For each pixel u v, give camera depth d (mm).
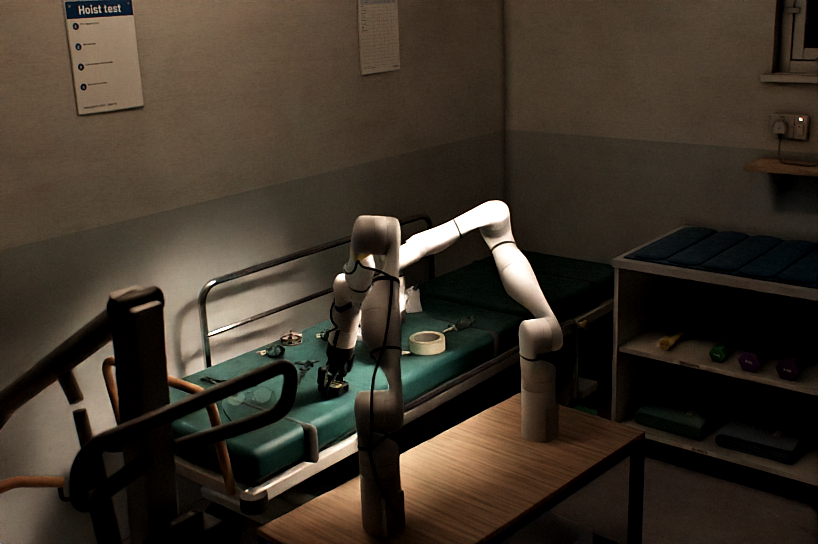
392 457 2192
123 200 2854
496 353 3191
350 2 3444
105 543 1753
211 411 2377
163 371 1562
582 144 4065
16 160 2583
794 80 3428
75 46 2658
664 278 3757
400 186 3805
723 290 3822
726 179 3705
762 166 3433
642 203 3955
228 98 3093
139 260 2929
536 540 2671
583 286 3631
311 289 3512
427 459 2578
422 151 3876
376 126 3646
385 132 3690
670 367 3929
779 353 3414
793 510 3237
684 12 3652
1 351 2633
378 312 2227
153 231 2952
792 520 3178
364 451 2175
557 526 2734
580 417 2786
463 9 3940
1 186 2562
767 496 3329
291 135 3324
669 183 3858
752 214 3673
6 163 2563
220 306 3198
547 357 4441
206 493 3070
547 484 2426
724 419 3625
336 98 3463
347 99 3506
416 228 3921
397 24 3644
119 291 1535
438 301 3522
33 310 2687
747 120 3599
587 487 3438
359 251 2318
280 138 3288
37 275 2680
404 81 3730
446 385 2934
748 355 3254
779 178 3532
